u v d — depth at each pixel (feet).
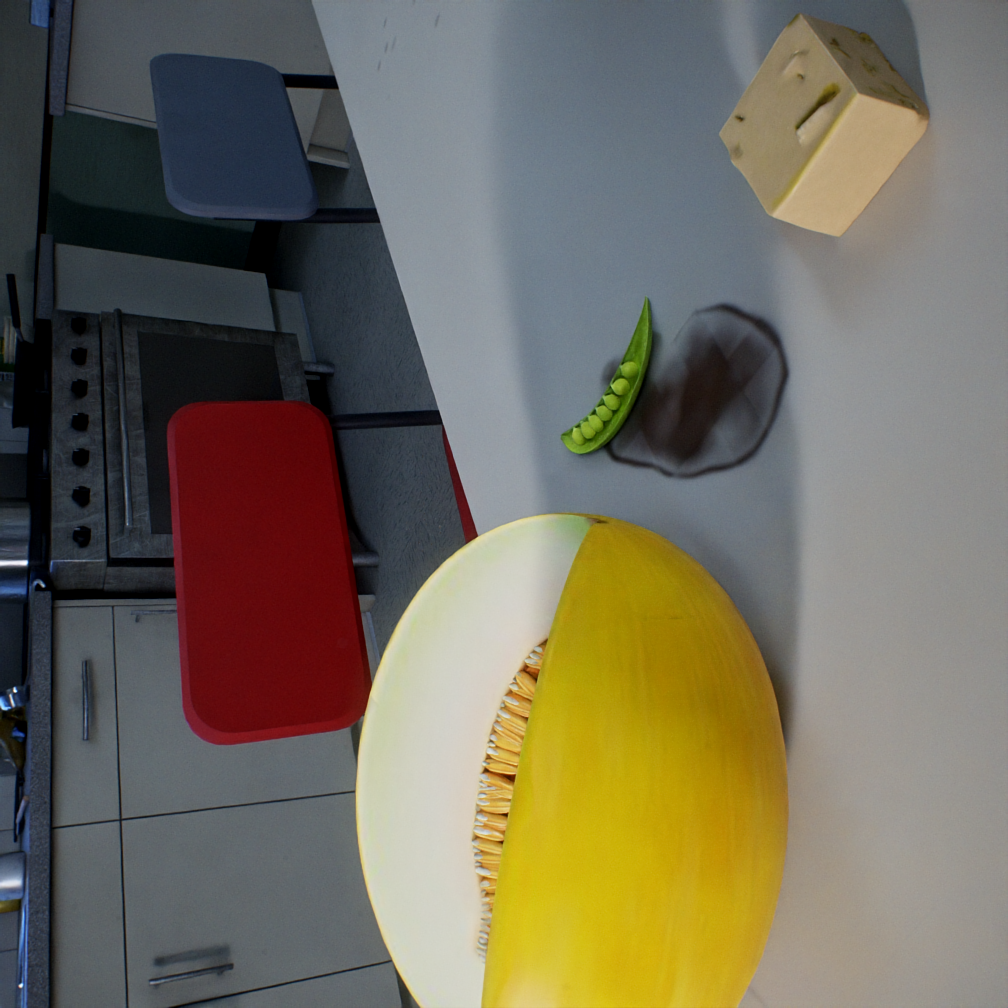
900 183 0.927
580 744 0.784
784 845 0.903
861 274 0.966
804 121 0.902
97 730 7.185
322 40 8.996
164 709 7.495
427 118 2.016
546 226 1.546
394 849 1.087
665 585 0.871
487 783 1.040
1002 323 0.827
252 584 3.435
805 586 1.020
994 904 0.815
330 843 7.348
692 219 1.212
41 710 6.984
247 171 4.174
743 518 1.109
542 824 0.776
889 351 0.932
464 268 1.823
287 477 3.712
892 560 0.921
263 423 3.813
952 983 0.848
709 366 1.169
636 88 1.332
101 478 8.036
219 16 8.567
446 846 1.065
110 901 6.493
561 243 1.501
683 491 1.209
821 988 0.981
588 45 1.450
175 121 4.310
